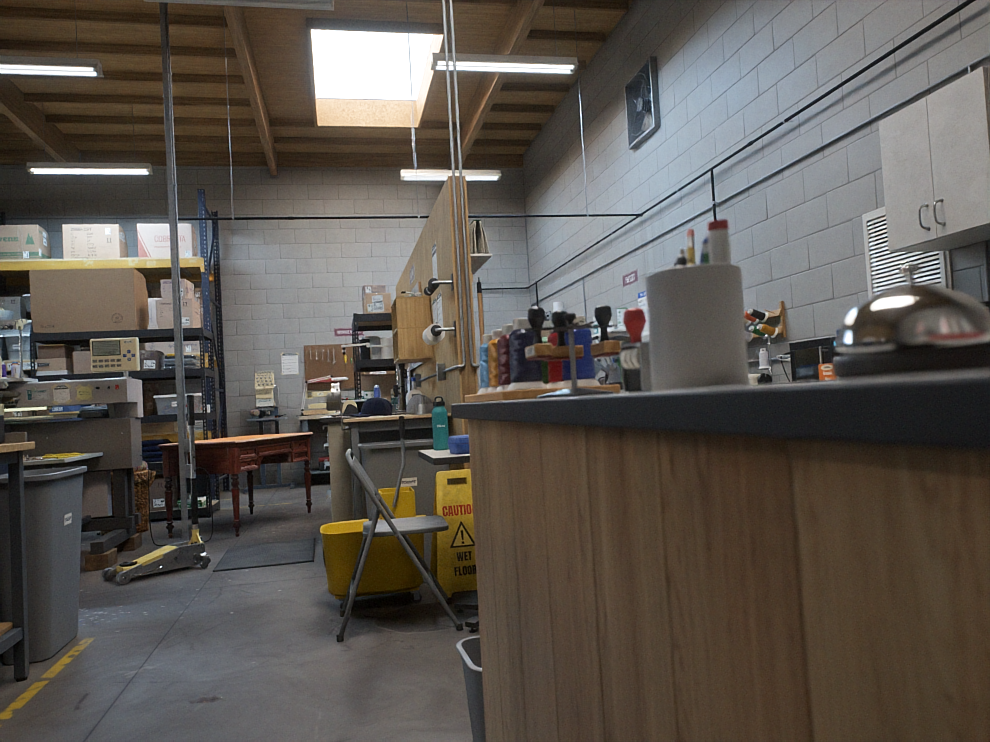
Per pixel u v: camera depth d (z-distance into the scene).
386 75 8.859
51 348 7.283
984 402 0.286
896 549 0.378
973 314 0.393
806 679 0.460
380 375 7.410
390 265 10.752
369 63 8.528
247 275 10.364
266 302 10.394
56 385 5.495
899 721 0.383
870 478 0.394
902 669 0.379
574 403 0.778
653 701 0.692
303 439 7.253
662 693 0.671
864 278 4.157
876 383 0.343
